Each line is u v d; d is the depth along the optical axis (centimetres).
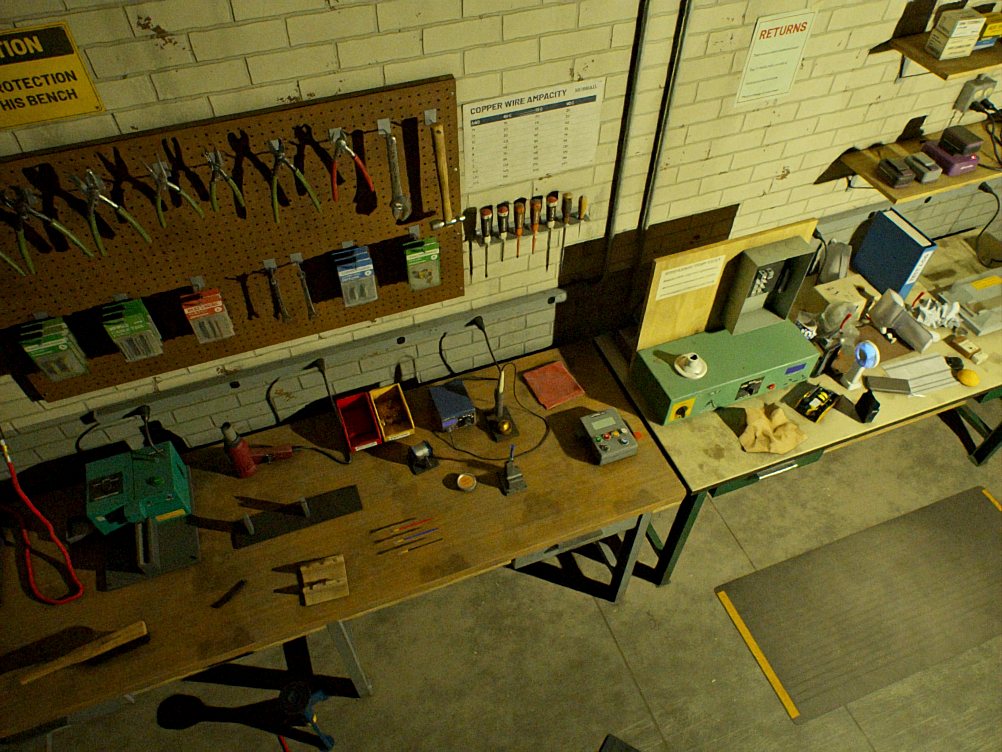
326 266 212.5
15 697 197.3
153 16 152.1
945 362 274.7
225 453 235.4
